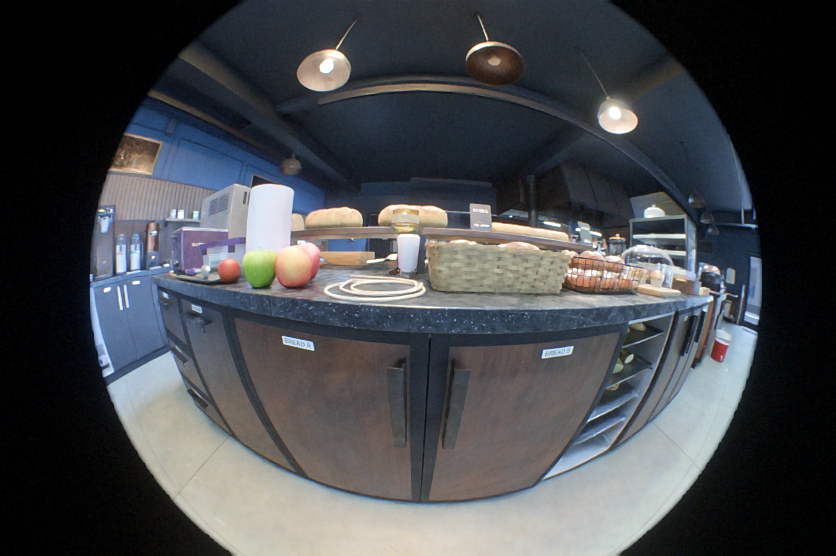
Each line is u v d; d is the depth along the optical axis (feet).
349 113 6.494
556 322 0.778
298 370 0.948
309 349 0.912
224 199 1.817
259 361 0.955
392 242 18.075
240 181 6.660
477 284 1.097
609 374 0.938
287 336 0.914
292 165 5.736
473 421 0.981
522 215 16.221
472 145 9.748
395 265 2.983
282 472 1.317
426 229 2.005
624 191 8.296
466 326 0.783
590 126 4.059
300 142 7.004
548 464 1.124
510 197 13.759
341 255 2.954
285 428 1.062
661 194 5.232
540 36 1.533
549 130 6.507
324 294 0.887
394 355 0.913
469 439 1.011
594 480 0.986
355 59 3.224
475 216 2.058
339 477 1.171
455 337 0.887
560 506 0.841
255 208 1.016
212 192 4.876
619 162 6.326
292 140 6.584
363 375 0.935
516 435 1.013
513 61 1.745
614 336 0.896
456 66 3.815
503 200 15.304
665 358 0.953
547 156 8.190
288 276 0.916
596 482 0.927
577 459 1.371
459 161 12.199
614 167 7.108
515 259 1.038
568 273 1.256
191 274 0.898
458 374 0.803
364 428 1.006
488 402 0.956
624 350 1.530
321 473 1.181
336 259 2.964
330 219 2.104
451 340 0.889
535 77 3.465
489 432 1.000
